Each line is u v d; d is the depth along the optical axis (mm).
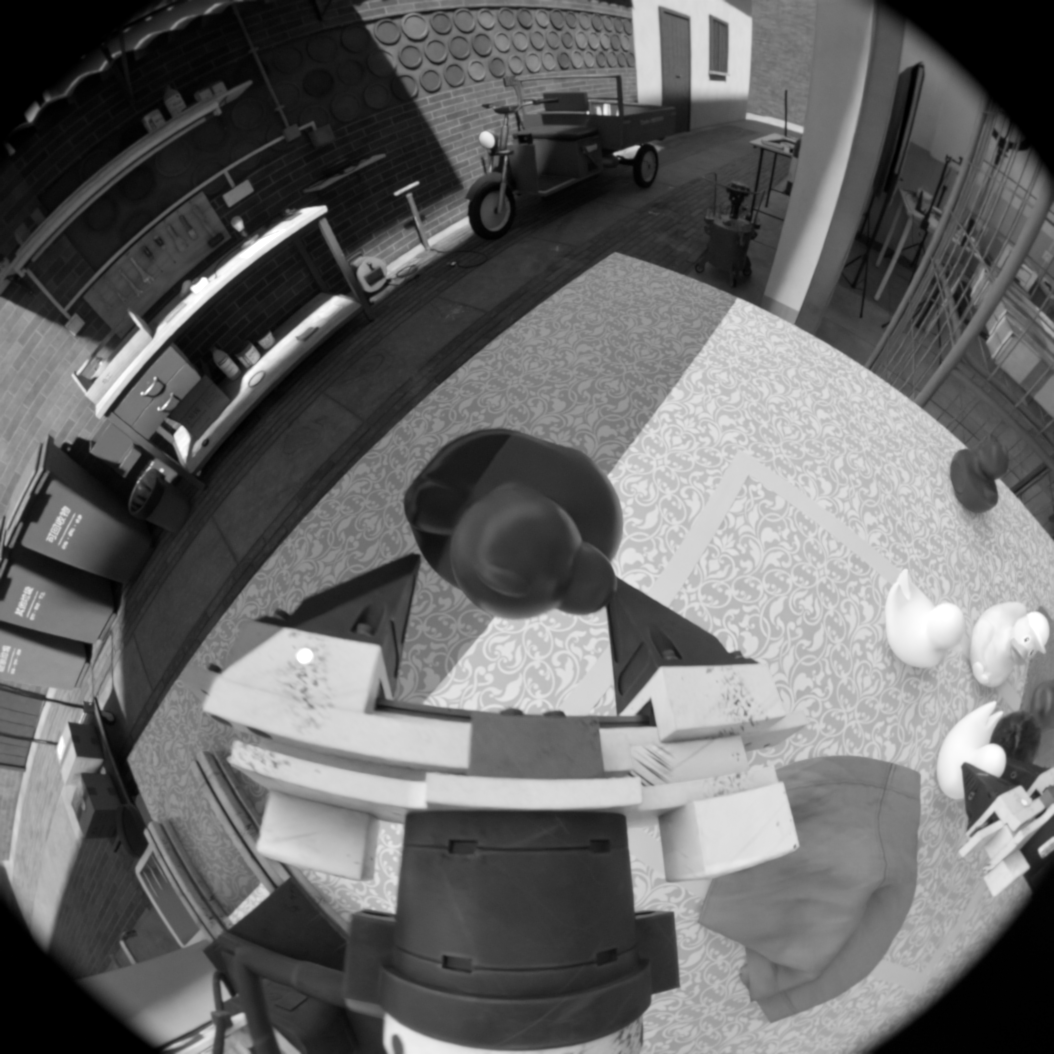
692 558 309
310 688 84
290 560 373
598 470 154
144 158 700
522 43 1651
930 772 173
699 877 57
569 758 71
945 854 124
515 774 68
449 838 61
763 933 145
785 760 224
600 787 67
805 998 95
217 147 1047
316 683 85
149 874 634
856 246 1989
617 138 1956
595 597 117
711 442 353
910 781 173
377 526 372
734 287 1783
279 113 1152
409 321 2036
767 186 2600
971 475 239
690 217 2259
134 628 1476
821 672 246
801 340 397
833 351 383
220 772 268
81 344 1083
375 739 77
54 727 1260
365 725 79
